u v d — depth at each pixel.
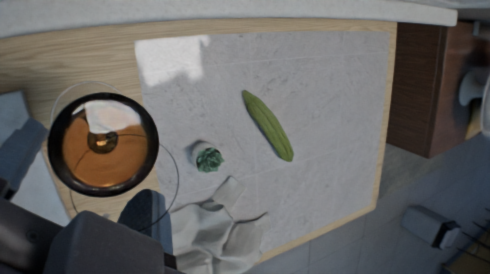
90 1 0.232
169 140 0.477
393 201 2.400
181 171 0.505
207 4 0.286
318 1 0.349
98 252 0.070
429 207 2.865
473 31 0.796
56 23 0.224
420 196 2.657
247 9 0.308
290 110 0.582
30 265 0.069
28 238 0.074
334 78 0.614
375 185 0.825
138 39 0.405
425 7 0.459
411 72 0.863
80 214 0.075
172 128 0.473
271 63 0.527
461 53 0.793
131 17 0.255
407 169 2.341
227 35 0.469
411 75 0.866
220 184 0.554
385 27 0.647
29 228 0.076
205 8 0.286
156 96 0.444
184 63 0.449
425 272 3.560
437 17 0.485
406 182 2.403
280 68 0.539
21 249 0.070
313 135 0.635
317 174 0.681
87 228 0.072
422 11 0.457
